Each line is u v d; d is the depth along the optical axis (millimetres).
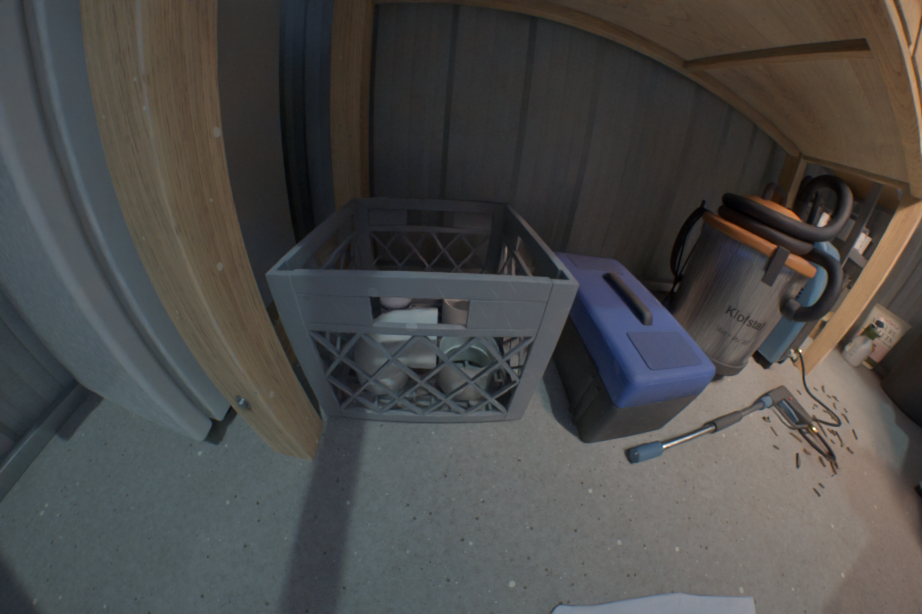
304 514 237
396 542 232
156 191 93
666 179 654
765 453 274
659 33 286
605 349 341
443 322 549
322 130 559
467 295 252
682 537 203
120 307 140
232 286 177
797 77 161
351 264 504
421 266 764
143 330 175
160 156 86
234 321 180
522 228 406
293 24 385
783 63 159
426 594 179
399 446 354
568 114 565
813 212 376
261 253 421
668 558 184
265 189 405
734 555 151
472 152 626
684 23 222
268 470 274
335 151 478
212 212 143
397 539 235
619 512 260
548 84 522
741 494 226
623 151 615
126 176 82
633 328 357
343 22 322
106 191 109
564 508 277
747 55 203
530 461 344
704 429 337
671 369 282
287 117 525
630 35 343
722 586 123
